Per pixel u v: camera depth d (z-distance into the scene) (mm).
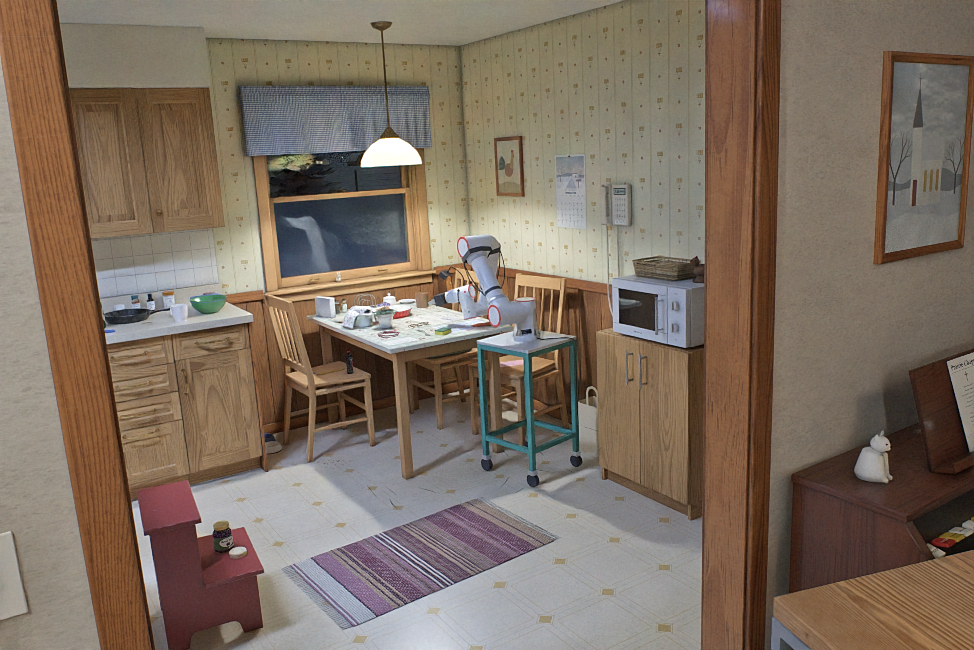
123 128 4091
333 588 3194
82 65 3918
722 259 1742
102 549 1034
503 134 5157
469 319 4663
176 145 4241
